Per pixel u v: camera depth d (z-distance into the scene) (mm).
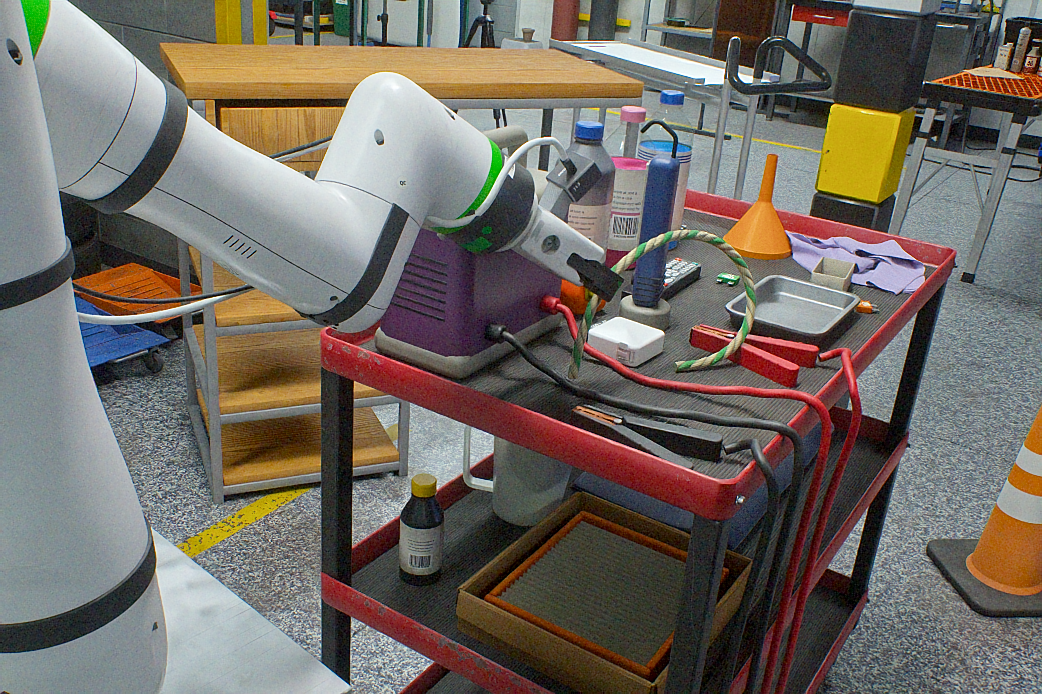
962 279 4371
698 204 1911
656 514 1560
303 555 2278
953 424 3113
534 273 1250
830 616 1916
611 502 1585
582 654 1184
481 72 2394
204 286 2214
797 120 7511
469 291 1142
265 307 2329
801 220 1811
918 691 2020
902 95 2160
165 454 2627
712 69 3242
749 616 1363
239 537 2323
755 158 6260
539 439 1050
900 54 2135
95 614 600
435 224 964
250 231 803
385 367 1142
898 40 2129
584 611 1280
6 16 483
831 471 1735
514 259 1200
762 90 2793
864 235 1758
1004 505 2290
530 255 1031
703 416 1090
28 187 511
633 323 1308
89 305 3211
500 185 957
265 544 2306
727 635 1324
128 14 3343
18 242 513
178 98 746
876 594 2300
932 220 5241
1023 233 5138
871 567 1917
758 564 1011
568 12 8546
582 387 1167
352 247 866
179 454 2631
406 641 1265
